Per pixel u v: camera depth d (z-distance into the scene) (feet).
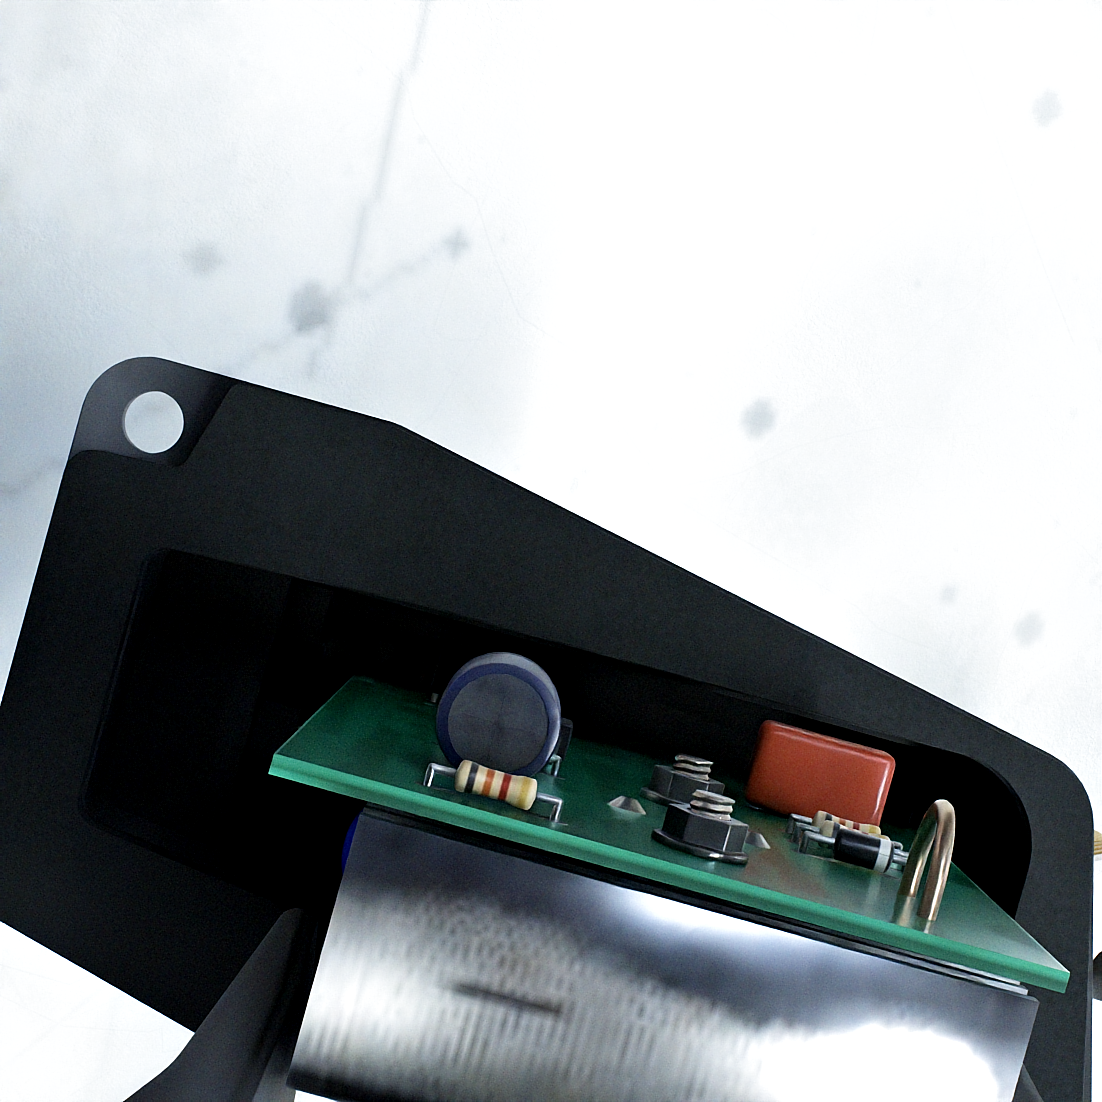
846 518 1.364
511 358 1.254
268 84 1.165
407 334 1.227
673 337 1.290
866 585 1.380
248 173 1.172
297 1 1.161
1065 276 1.384
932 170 1.331
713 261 1.289
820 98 1.291
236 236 1.177
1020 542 1.418
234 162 1.168
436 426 1.246
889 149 1.316
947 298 1.355
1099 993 1.283
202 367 1.187
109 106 1.136
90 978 1.242
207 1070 0.689
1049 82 1.348
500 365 1.252
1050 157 1.360
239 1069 0.692
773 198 1.294
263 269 1.187
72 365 1.160
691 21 1.249
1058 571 1.435
